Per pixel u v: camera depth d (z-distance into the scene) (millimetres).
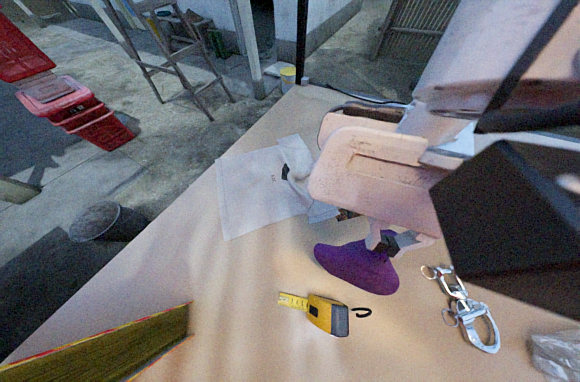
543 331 249
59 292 999
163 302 288
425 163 100
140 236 356
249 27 1496
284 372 235
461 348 242
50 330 274
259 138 517
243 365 241
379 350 243
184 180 1437
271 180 421
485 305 256
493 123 54
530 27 60
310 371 235
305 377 232
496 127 53
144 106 2128
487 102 77
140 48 3304
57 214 1298
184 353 251
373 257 162
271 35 3445
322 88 668
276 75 2364
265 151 481
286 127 542
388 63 2499
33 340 267
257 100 2108
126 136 1714
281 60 2616
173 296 292
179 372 240
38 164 1611
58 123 1295
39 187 1453
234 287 295
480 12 72
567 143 446
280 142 499
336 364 237
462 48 76
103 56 3127
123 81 2537
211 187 420
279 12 2150
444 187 67
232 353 248
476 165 56
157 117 1983
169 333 229
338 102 608
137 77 2598
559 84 60
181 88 2358
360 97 619
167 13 2878
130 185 1429
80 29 4162
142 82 2499
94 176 1501
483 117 65
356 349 245
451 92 88
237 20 2583
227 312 276
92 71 2771
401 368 233
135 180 1458
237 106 2051
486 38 69
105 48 3362
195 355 249
